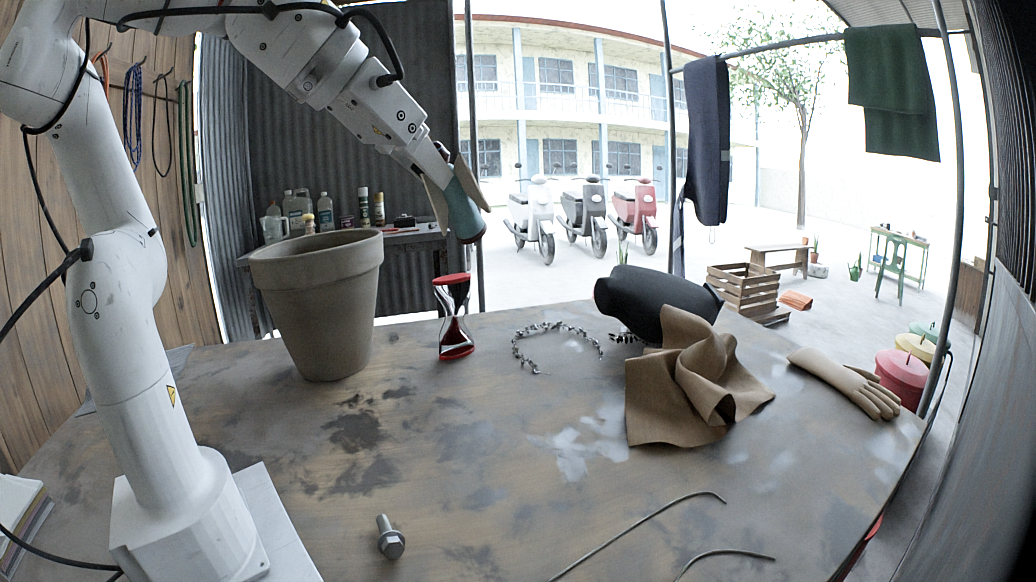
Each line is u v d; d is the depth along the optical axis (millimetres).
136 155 923
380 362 667
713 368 458
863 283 3432
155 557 169
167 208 1178
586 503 340
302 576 248
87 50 137
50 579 117
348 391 573
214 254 1634
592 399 517
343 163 2278
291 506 340
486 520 333
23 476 211
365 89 253
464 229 415
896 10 1582
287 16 198
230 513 241
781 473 309
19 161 330
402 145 297
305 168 2225
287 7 186
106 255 159
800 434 355
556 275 4439
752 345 607
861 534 185
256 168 2143
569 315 833
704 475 343
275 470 391
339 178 2290
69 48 111
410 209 2452
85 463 312
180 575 184
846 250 5726
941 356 417
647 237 5211
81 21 430
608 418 471
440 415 507
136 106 824
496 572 276
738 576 218
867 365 1690
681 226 1652
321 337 555
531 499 355
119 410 169
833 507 234
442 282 625
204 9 153
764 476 314
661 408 461
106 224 219
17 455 292
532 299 3651
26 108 86
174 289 1234
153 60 917
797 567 198
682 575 239
